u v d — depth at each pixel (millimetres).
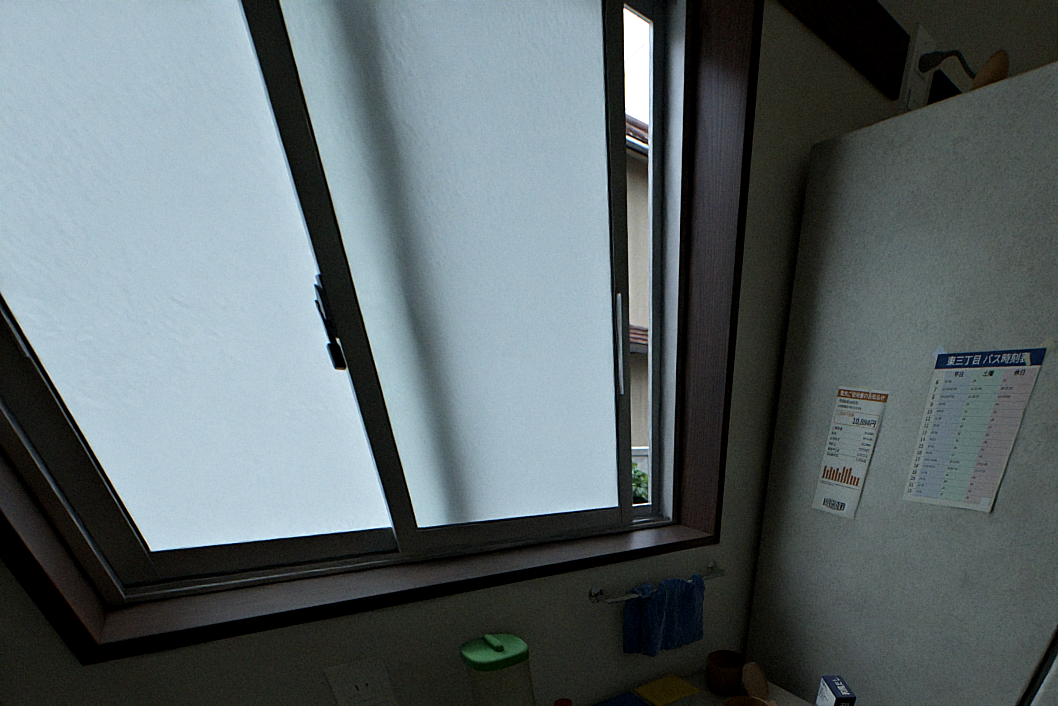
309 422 620
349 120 520
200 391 547
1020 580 747
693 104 728
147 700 531
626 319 805
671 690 1008
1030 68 1048
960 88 938
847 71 763
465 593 717
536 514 854
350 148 529
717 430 906
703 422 924
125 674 510
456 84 561
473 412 719
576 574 833
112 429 518
